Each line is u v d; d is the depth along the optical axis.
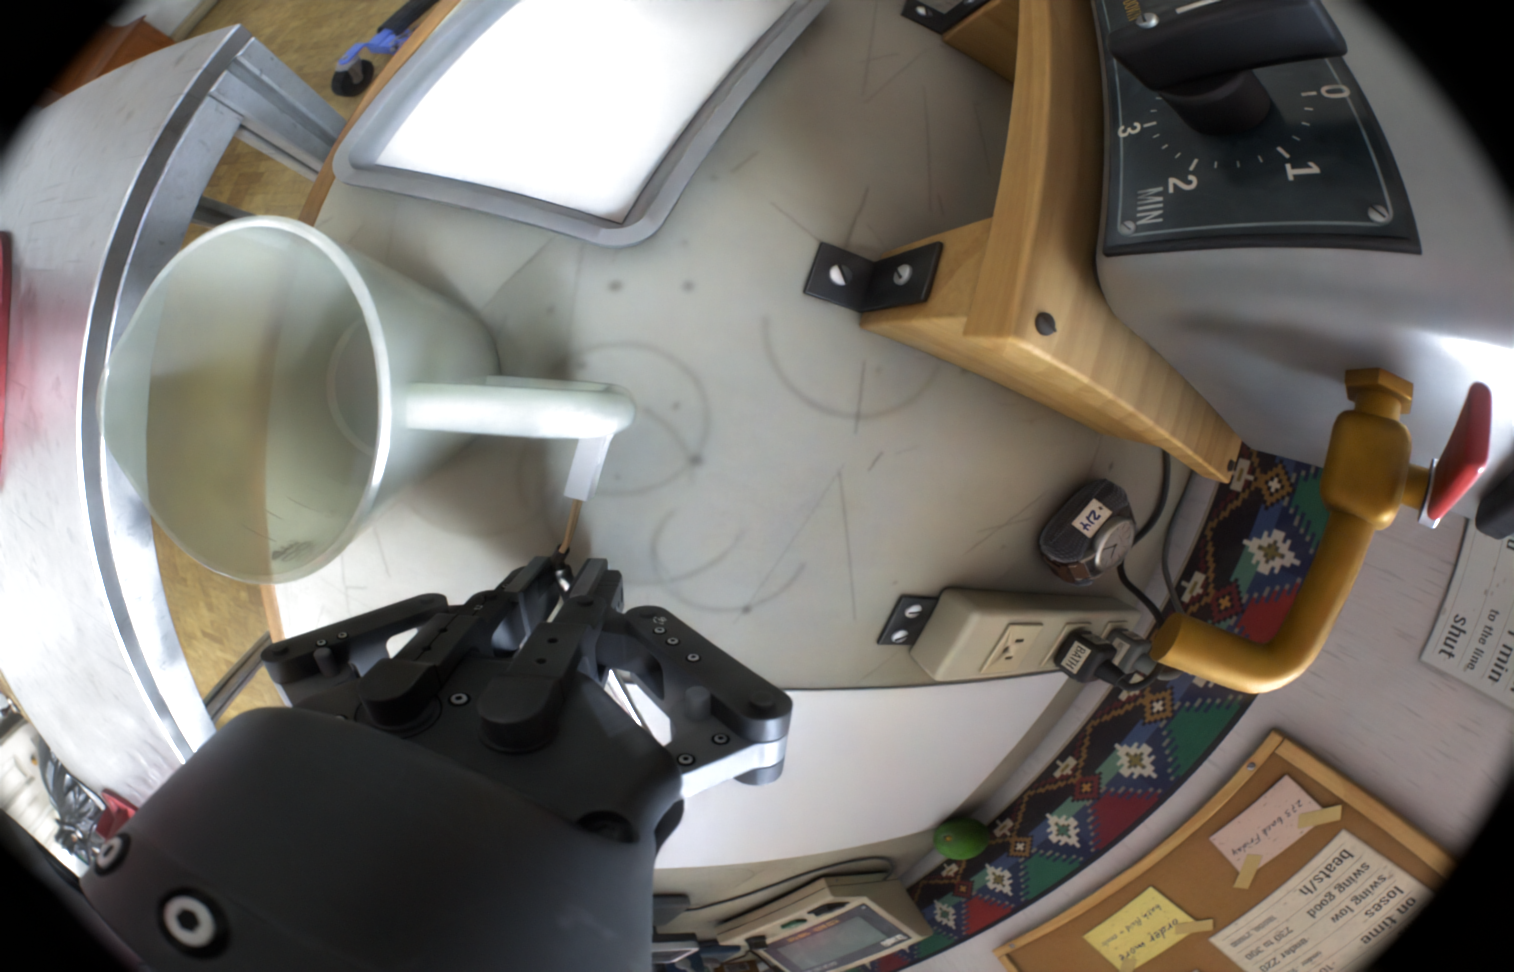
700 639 0.109
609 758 0.066
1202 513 0.280
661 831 0.063
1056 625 0.229
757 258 0.159
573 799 0.055
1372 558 0.123
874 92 0.142
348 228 0.114
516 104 0.111
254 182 0.532
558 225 0.125
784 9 0.114
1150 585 0.314
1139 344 0.108
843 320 0.175
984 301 0.103
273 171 0.543
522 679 0.075
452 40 0.085
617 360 0.159
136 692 0.092
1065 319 0.097
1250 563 0.227
